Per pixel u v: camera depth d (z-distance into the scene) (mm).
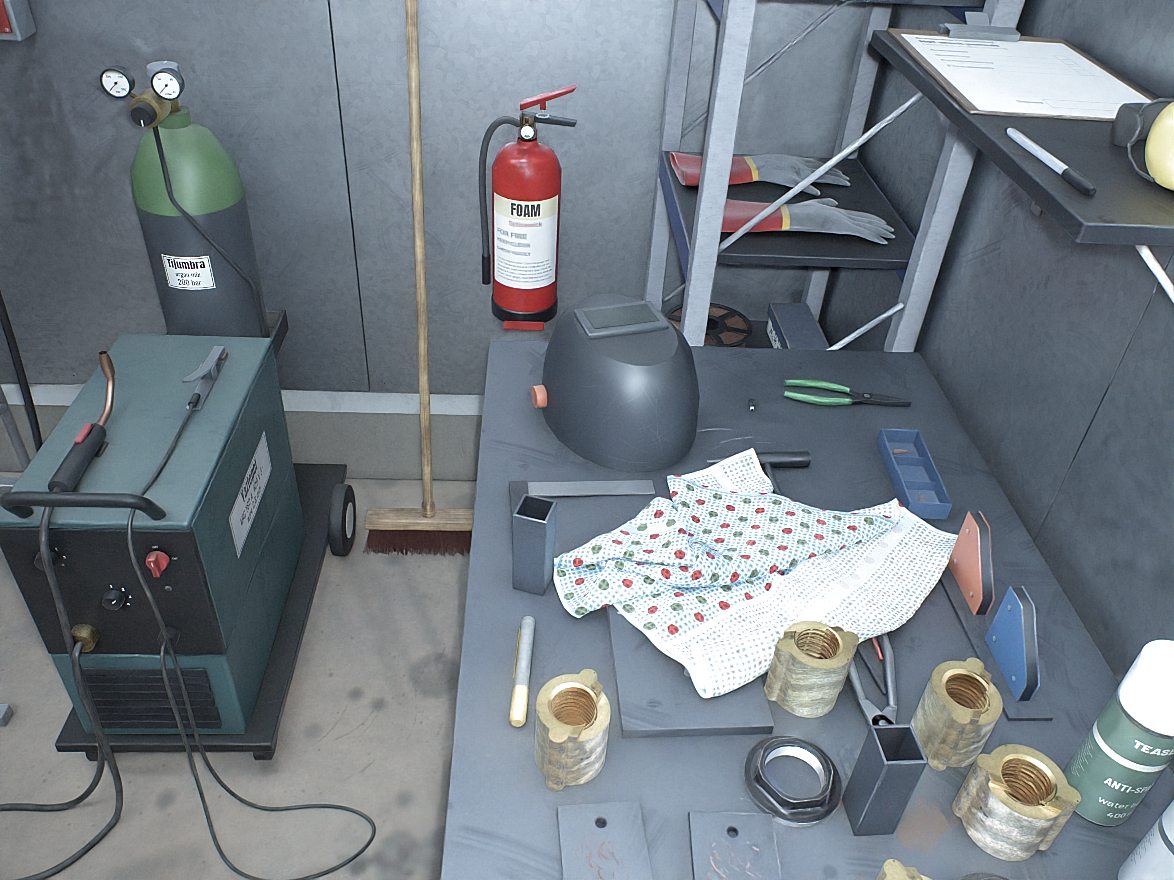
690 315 1590
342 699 1997
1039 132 912
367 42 1857
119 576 1502
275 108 1929
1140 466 1058
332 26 1837
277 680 1877
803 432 1409
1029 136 900
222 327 1903
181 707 1709
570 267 2177
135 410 1662
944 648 1083
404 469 2559
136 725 1731
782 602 1112
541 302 2050
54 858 1690
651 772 931
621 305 1368
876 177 1895
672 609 1065
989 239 1420
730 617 1073
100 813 1763
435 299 2215
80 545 1457
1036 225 1288
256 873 1689
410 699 2007
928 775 947
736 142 2010
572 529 1208
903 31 1196
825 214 1632
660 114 1967
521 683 989
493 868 844
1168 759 845
